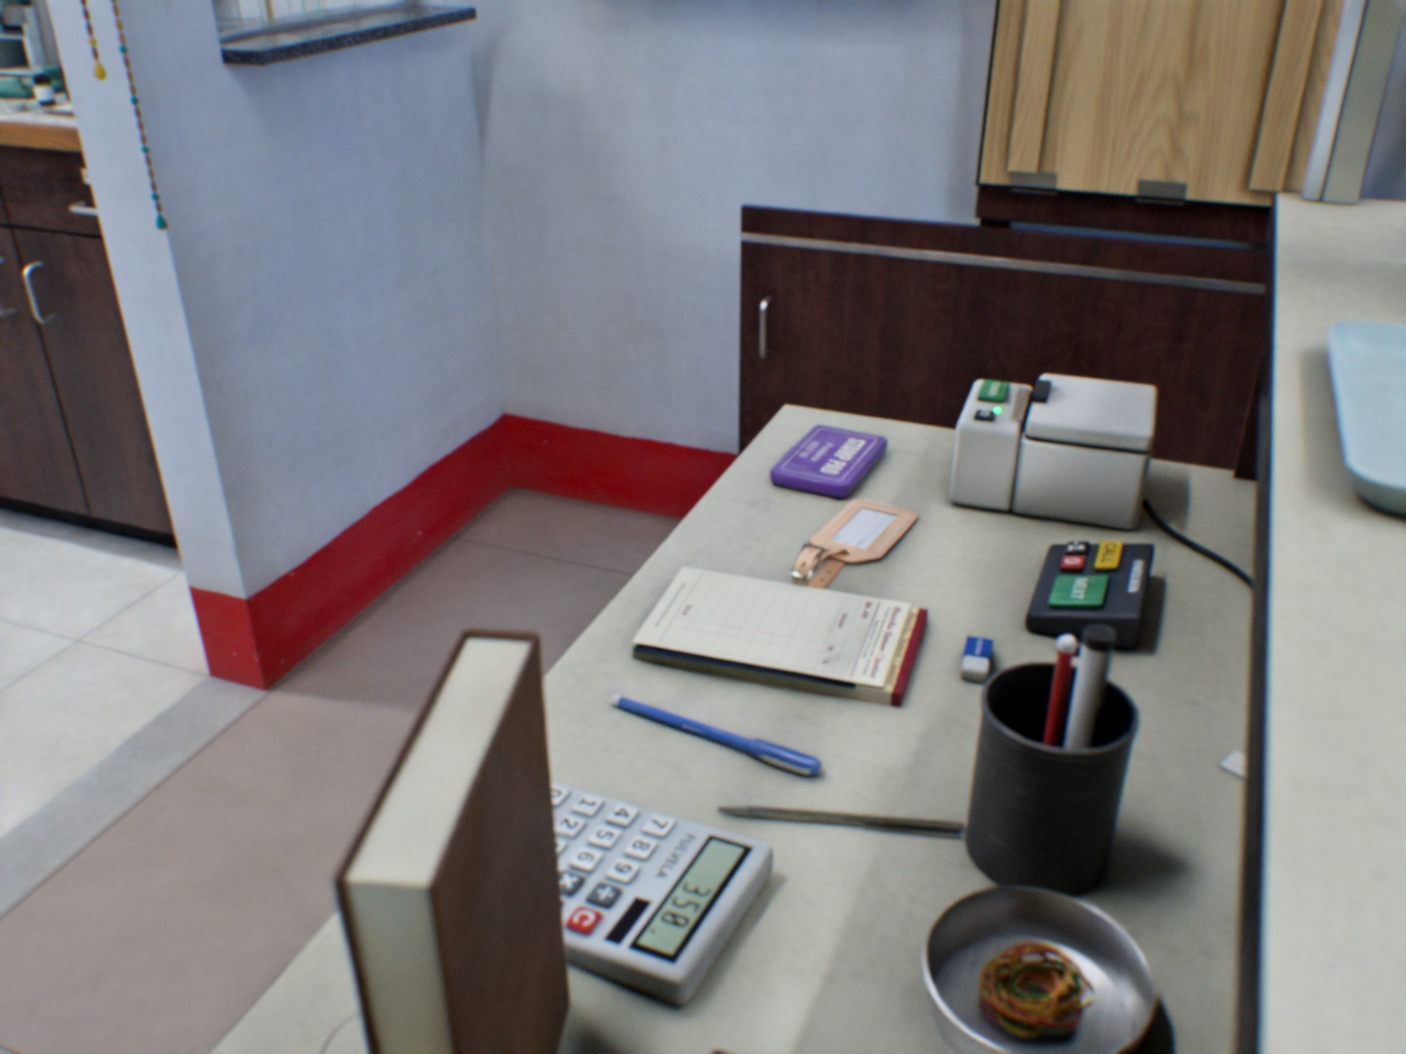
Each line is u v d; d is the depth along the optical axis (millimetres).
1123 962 590
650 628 853
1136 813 705
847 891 655
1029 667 665
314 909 1673
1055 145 1920
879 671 805
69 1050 1479
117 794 1882
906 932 630
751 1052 568
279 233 1941
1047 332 2052
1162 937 625
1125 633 837
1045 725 683
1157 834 690
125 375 2253
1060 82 1884
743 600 884
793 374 2266
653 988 588
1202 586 920
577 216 2407
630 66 2229
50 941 1628
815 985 601
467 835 404
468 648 488
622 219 2373
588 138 2324
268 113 1872
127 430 2318
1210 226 1905
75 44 1643
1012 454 994
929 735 769
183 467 1935
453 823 396
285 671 2150
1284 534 494
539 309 2537
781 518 1020
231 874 1732
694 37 2161
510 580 2423
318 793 1879
